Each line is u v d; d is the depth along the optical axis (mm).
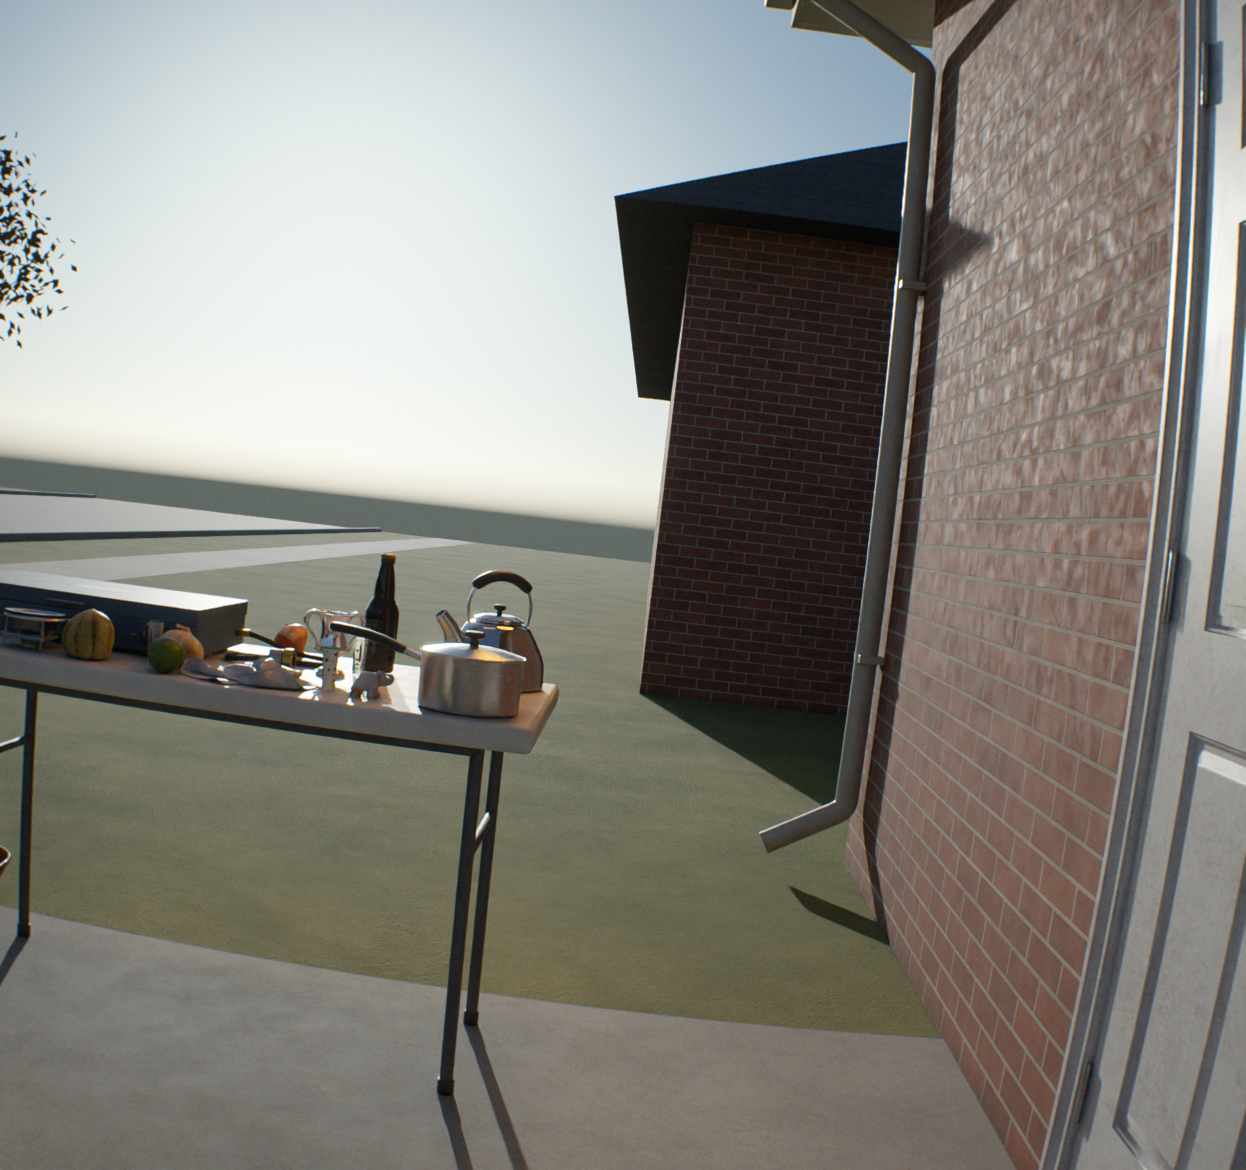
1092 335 2386
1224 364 1753
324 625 2423
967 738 3003
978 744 2898
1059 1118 1946
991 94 3391
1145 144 2140
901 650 3926
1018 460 2842
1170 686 1838
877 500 4206
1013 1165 2157
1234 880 1531
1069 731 2278
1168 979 1677
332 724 2135
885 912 3631
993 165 3318
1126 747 1939
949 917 2923
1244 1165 1354
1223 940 1530
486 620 2569
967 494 3301
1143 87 2159
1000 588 2879
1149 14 2131
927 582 3670
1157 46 2088
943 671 3339
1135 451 2100
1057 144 2712
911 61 4158
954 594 3322
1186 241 1899
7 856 2903
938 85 4196
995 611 2899
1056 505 2523
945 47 4112
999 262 3179
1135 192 2184
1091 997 1926
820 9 4655
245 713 2139
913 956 3211
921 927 3177
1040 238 2808
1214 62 1826
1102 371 2310
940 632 3430
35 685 2195
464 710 2164
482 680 2166
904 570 4030
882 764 3991
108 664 2197
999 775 2692
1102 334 2326
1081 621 2290
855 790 4221
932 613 3557
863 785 4264
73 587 2447
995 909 2569
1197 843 1664
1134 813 1887
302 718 2135
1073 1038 1951
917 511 3930
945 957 2899
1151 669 1892
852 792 4216
